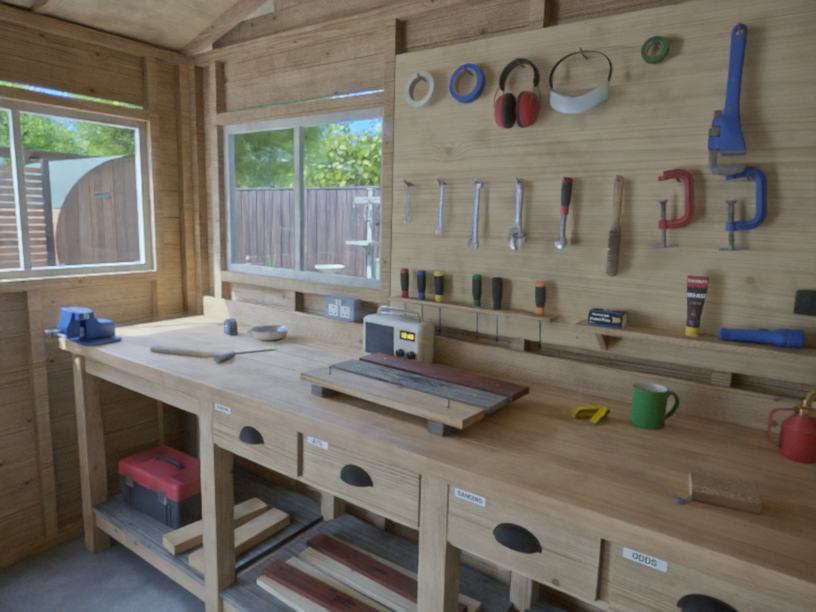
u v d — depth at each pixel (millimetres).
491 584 1793
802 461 1153
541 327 1643
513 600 1710
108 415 2446
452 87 1678
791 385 1347
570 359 1610
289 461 1447
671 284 1422
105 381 2206
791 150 1246
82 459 2189
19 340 2130
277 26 2230
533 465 1112
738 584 822
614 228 1456
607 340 1523
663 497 999
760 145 1279
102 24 2190
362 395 1394
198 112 2544
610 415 1411
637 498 990
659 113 1395
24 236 2098
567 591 1040
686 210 1354
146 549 1996
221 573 1725
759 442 1260
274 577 1748
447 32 1787
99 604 1947
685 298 1407
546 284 1620
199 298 2675
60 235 6679
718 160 1331
